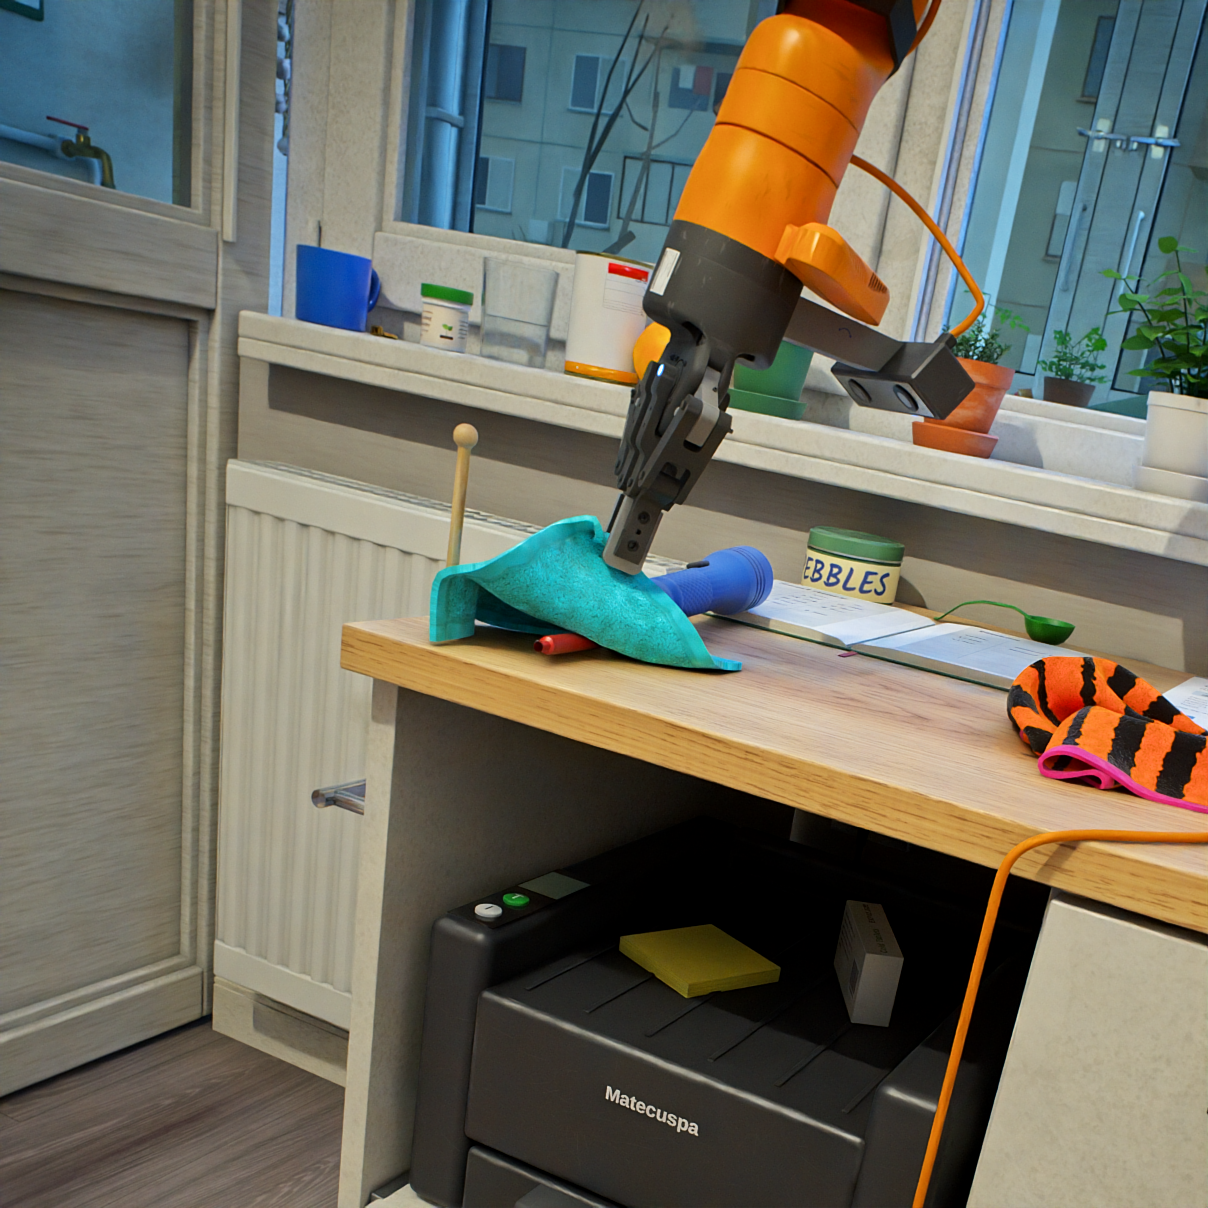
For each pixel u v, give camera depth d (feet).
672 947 2.904
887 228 4.145
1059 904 1.984
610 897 2.975
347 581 4.590
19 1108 5.084
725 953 2.927
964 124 3.995
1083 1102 2.050
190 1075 5.511
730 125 2.212
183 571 5.180
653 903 3.178
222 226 4.757
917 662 3.026
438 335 4.458
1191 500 3.626
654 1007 2.692
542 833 3.055
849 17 2.281
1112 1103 2.031
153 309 4.665
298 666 4.789
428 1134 2.779
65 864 5.110
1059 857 1.950
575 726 2.233
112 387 4.675
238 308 4.919
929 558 4.079
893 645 3.093
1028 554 3.954
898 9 2.219
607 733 2.211
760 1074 2.509
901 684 2.812
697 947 2.929
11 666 4.659
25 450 4.464
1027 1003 2.045
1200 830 2.109
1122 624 3.897
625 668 2.455
